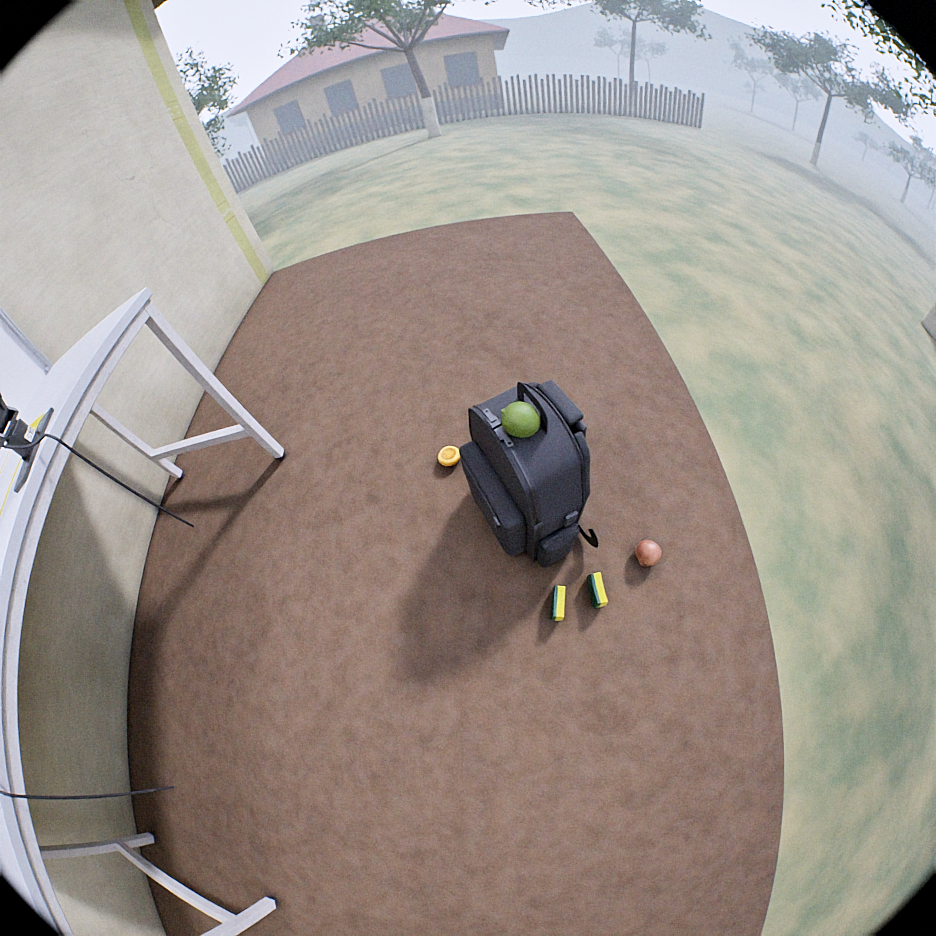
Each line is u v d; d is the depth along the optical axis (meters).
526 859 0.542
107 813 0.435
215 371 1.713
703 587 0.825
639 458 1.051
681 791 0.564
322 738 0.769
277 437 1.337
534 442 0.615
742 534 0.869
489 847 0.575
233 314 1.863
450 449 1.133
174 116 0.895
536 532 0.719
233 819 0.617
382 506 1.106
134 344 1.117
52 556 0.669
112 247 0.865
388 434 1.245
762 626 0.728
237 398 1.529
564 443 0.618
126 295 1.020
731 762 0.565
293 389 1.469
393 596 0.958
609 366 1.256
